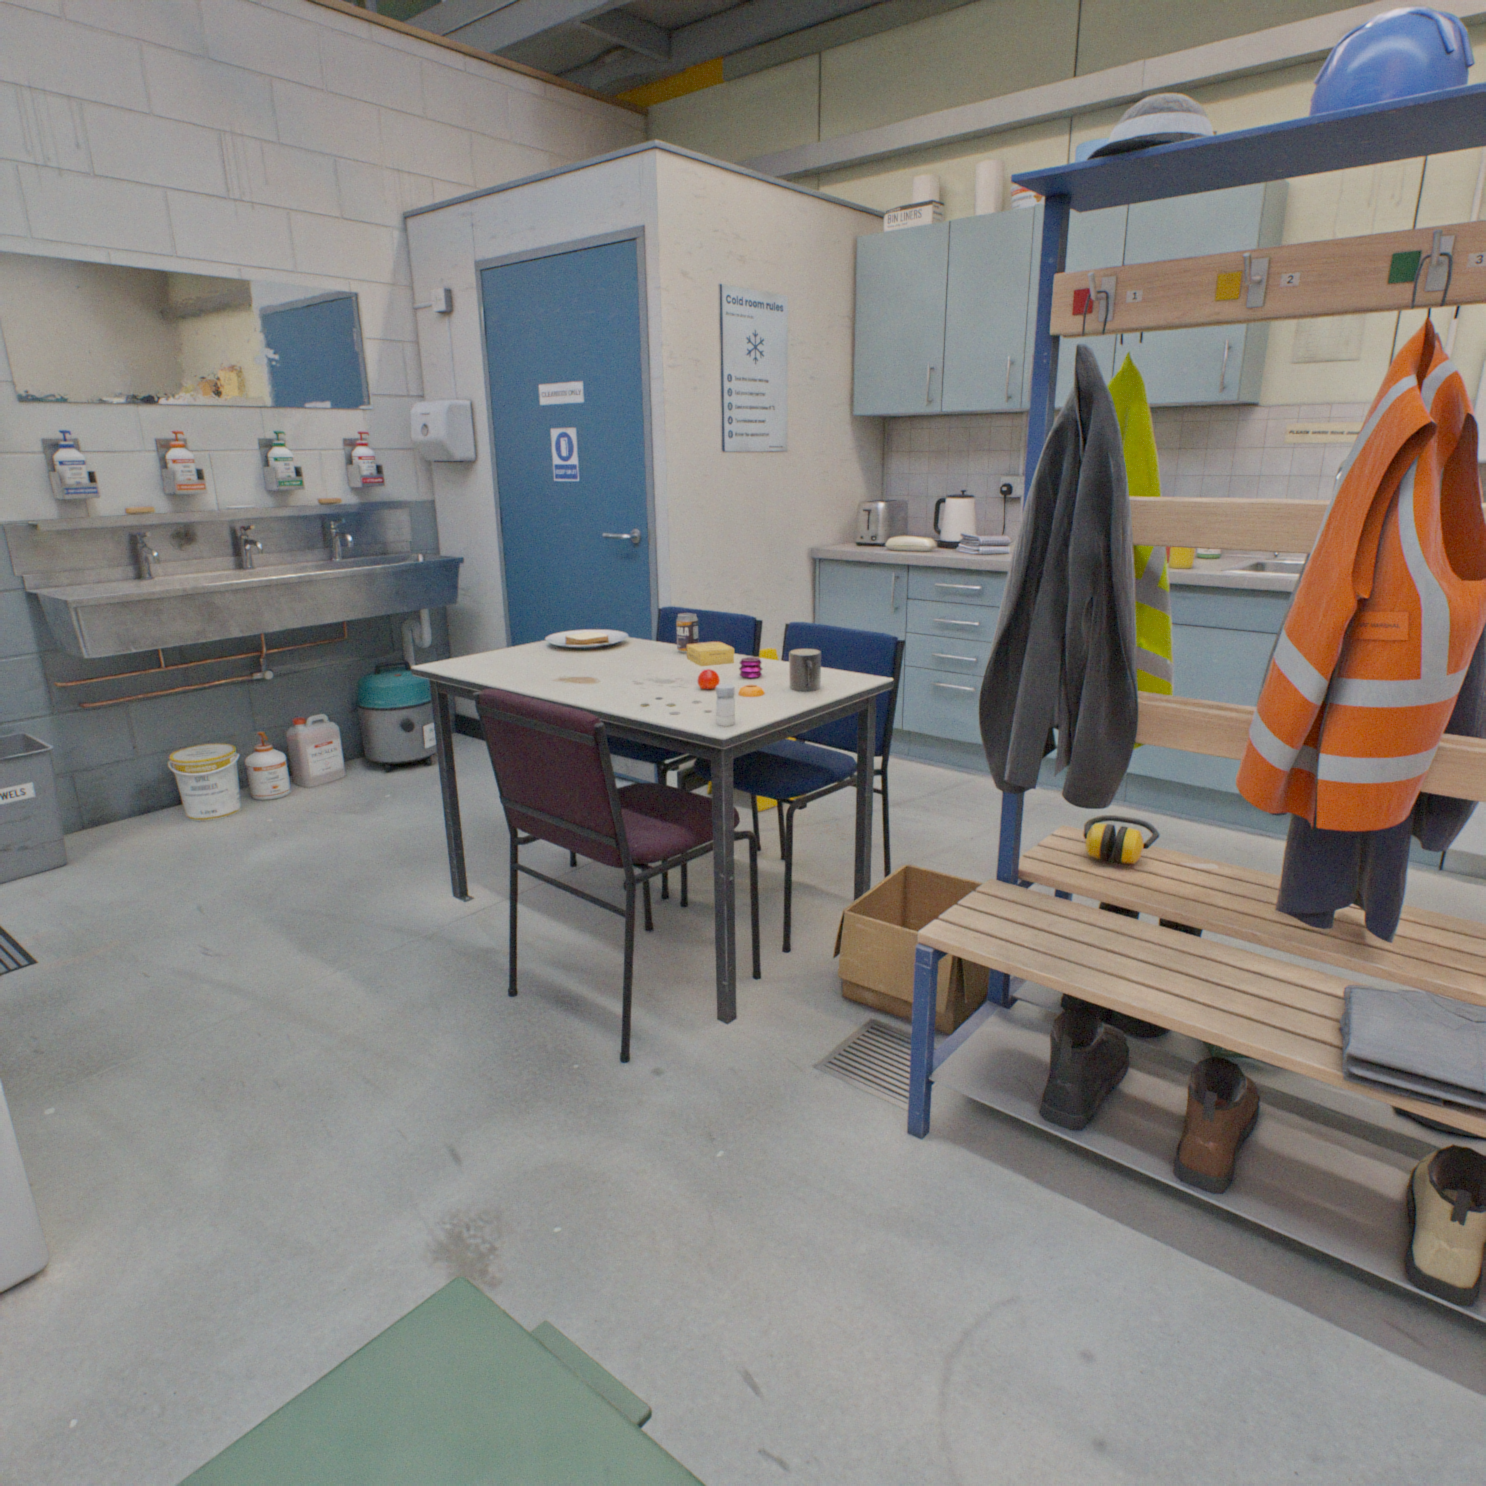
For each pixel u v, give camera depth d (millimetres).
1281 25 3213
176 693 3802
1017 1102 1833
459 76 4237
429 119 4170
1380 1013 1464
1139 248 3438
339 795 3969
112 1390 1451
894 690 2803
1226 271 1538
